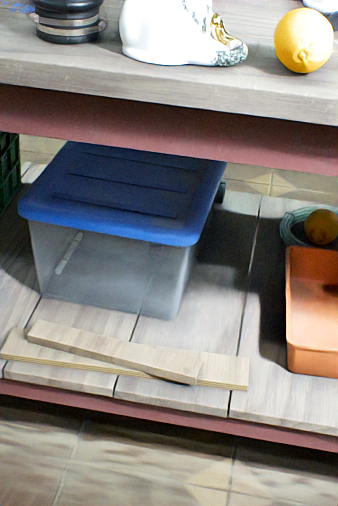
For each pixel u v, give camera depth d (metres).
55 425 1.451
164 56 0.941
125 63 0.945
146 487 1.344
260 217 1.749
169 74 0.923
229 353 1.351
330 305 1.482
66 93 1.001
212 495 1.339
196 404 1.243
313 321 1.437
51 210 1.322
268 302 1.483
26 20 1.061
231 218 1.737
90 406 1.309
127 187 1.414
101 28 1.001
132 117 1.003
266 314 1.451
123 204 1.358
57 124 1.028
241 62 0.973
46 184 1.402
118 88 0.932
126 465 1.382
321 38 0.900
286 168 1.003
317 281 1.541
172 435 1.448
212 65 0.946
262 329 1.413
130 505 1.310
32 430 1.437
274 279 1.548
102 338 1.314
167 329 1.396
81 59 0.947
